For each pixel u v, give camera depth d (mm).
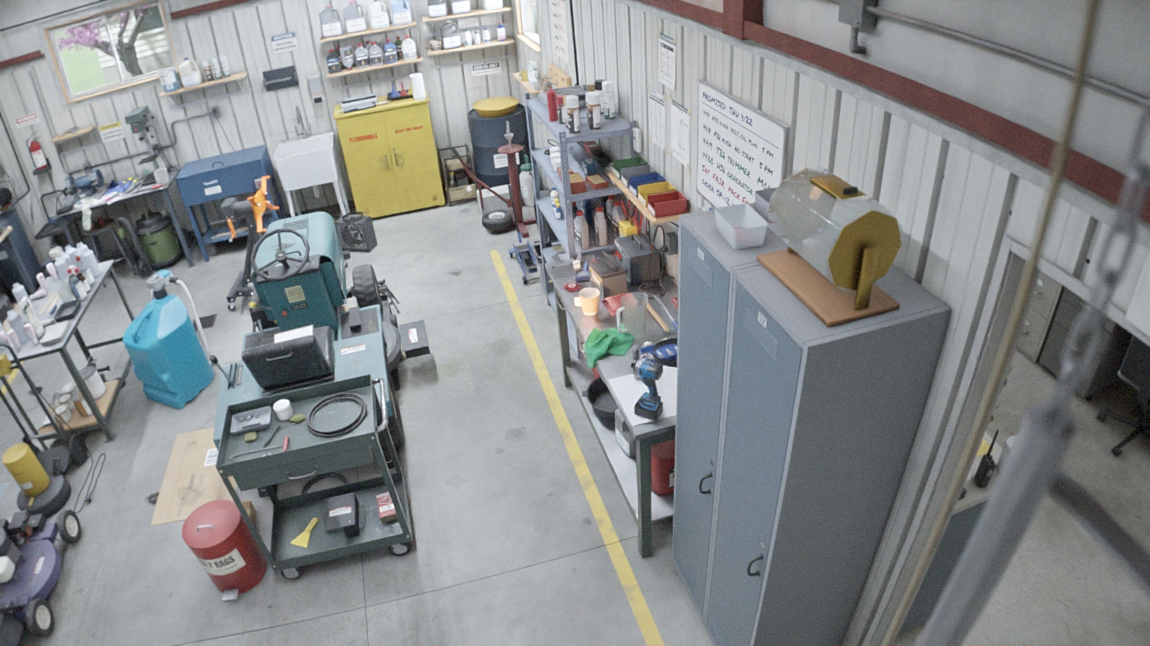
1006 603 2774
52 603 2953
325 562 3234
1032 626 2654
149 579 3121
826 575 2160
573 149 4377
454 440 3944
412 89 6064
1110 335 3509
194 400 4365
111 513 3501
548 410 4123
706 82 2692
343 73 5925
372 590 3093
